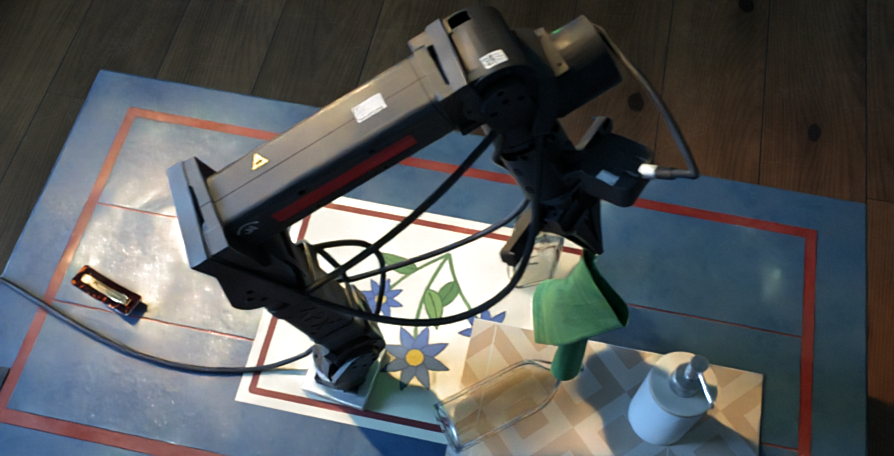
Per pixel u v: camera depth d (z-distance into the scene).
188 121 1.247
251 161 0.663
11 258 1.152
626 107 1.929
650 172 0.676
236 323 1.110
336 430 1.050
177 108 1.258
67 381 1.076
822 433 1.052
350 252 1.154
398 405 1.063
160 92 1.270
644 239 1.164
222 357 1.090
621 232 1.168
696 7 2.055
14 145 1.882
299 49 1.998
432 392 1.070
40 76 1.963
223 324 1.109
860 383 1.079
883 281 1.745
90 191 1.197
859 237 1.168
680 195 1.196
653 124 1.909
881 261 1.764
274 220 0.670
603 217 1.178
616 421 1.052
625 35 2.018
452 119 0.660
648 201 1.191
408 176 1.206
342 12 2.046
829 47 2.004
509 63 0.620
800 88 1.953
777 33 2.022
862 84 1.958
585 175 0.692
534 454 1.034
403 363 1.087
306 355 1.065
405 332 1.105
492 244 1.160
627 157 0.693
